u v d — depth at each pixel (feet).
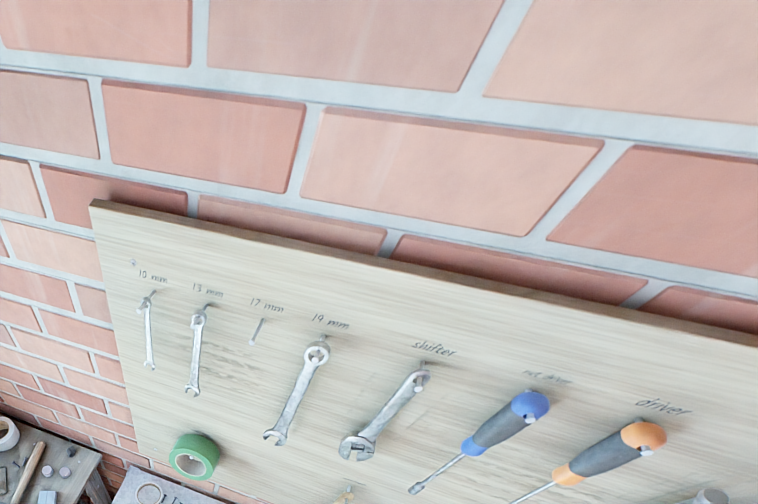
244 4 0.946
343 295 1.385
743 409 1.158
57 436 4.391
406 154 1.052
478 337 1.309
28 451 4.179
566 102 0.866
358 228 1.260
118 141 1.343
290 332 1.627
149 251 1.578
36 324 2.572
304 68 0.997
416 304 1.303
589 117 0.874
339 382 1.752
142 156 1.352
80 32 1.126
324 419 2.019
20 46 1.221
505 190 1.030
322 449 2.259
